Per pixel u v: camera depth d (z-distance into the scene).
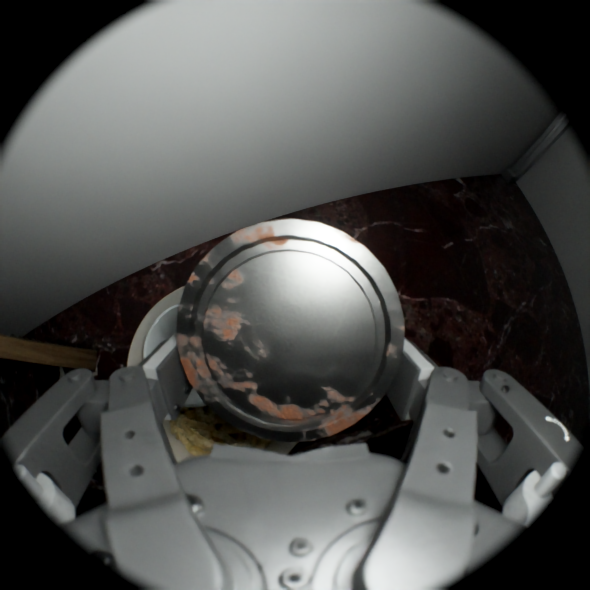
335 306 0.075
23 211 0.105
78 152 0.105
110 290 0.280
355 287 0.074
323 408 0.077
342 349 0.076
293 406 0.078
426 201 0.337
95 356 0.249
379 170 0.284
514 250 0.326
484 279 0.304
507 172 0.366
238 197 0.247
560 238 0.311
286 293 0.075
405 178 0.321
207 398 0.078
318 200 0.311
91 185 0.138
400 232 0.317
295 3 0.067
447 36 0.087
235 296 0.076
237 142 0.176
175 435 0.204
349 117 0.184
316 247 0.076
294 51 0.106
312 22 0.084
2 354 0.097
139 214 0.201
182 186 0.197
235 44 0.089
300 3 0.067
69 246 0.178
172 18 0.055
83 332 0.261
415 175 0.319
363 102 0.168
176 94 0.110
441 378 0.058
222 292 0.076
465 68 0.121
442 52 0.107
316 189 0.285
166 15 0.051
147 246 0.253
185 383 0.082
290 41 0.097
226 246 0.074
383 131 0.212
